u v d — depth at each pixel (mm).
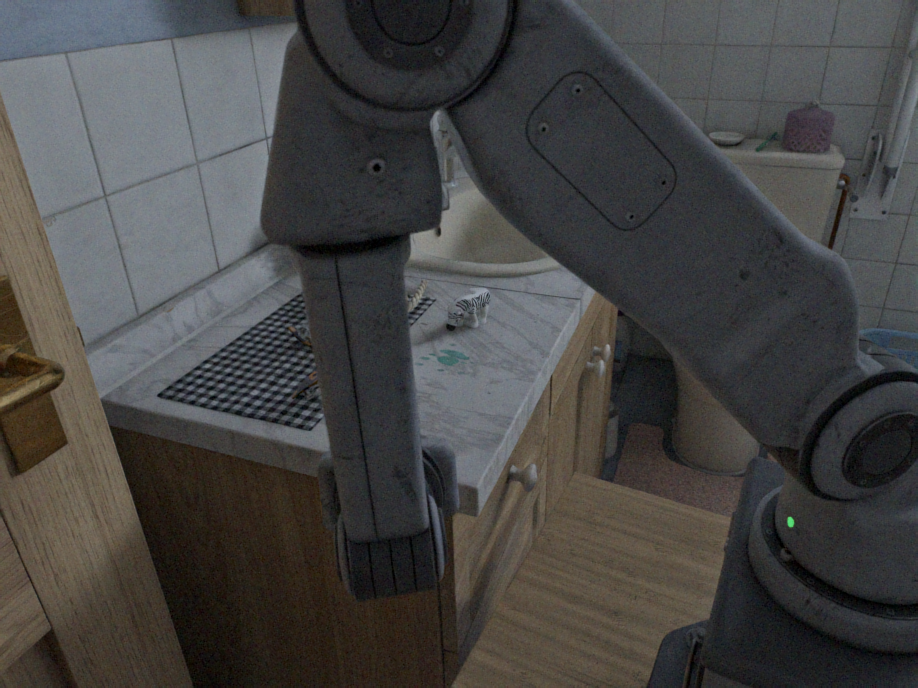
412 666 797
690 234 274
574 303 960
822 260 296
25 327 513
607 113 243
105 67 743
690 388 1802
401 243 256
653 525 780
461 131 239
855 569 384
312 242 243
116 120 766
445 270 1065
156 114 817
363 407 269
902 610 384
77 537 592
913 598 383
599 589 702
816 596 396
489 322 914
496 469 676
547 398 1003
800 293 298
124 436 797
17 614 551
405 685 820
